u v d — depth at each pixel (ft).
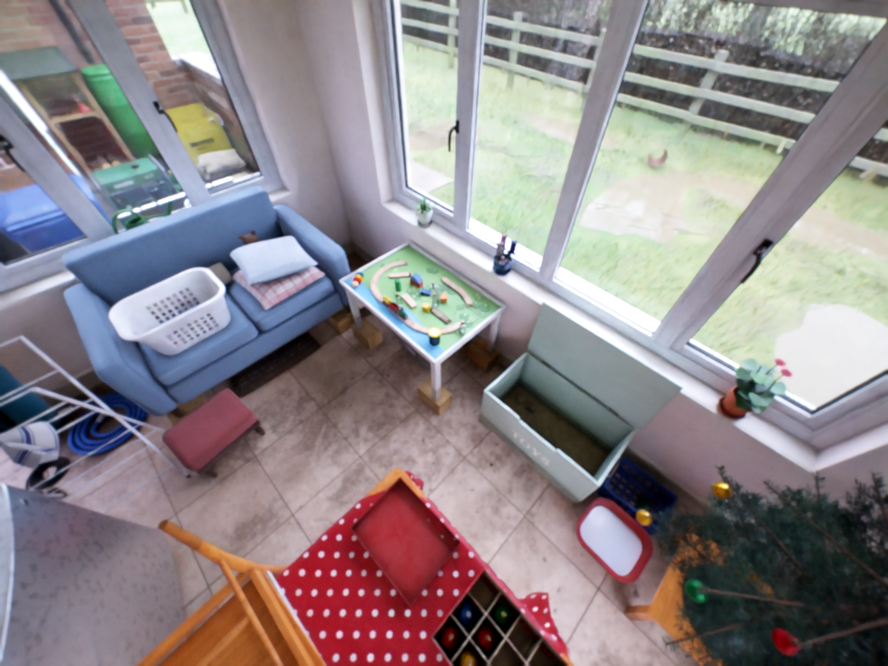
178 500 6.326
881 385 3.754
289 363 8.107
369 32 6.026
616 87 3.976
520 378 7.608
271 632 3.232
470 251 7.166
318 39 6.695
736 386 4.714
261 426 6.991
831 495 4.372
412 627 3.370
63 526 4.097
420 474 6.665
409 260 7.825
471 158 6.114
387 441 7.076
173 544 5.885
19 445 4.474
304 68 7.329
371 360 8.358
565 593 5.514
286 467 6.723
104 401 7.509
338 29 6.153
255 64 6.709
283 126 7.659
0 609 3.100
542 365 6.771
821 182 3.255
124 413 7.409
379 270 7.552
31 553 3.547
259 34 6.504
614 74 3.922
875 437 3.842
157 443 6.999
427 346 6.268
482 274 7.021
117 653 3.918
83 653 3.562
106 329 5.814
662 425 5.763
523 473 6.697
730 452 5.098
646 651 5.088
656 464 6.366
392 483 4.224
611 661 5.015
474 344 8.126
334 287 7.849
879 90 2.734
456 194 6.903
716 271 4.263
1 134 5.310
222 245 7.560
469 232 7.183
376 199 8.398
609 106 4.125
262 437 7.102
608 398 6.036
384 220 8.674
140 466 6.705
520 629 3.359
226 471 6.663
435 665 3.201
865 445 3.891
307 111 7.838
